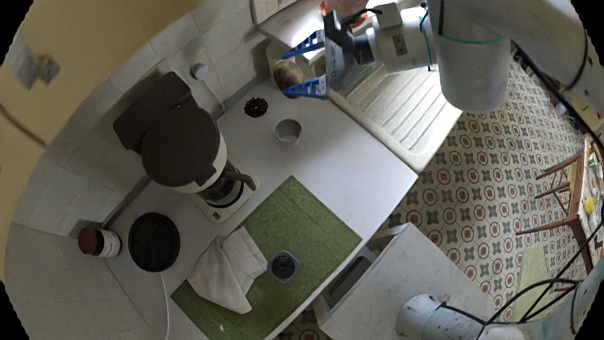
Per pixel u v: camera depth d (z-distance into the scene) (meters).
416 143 0.765
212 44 0.555
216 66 0.625
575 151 1.769
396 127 0.773
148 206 0.688
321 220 0.686
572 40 0.081
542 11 0.097
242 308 0.593
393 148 0.744
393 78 0.843
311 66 0.832
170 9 0.138
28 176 0.110
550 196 1.597
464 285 0.596
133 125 0.418
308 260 0.652
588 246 0.780
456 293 0.589
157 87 0.444
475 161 1.681
